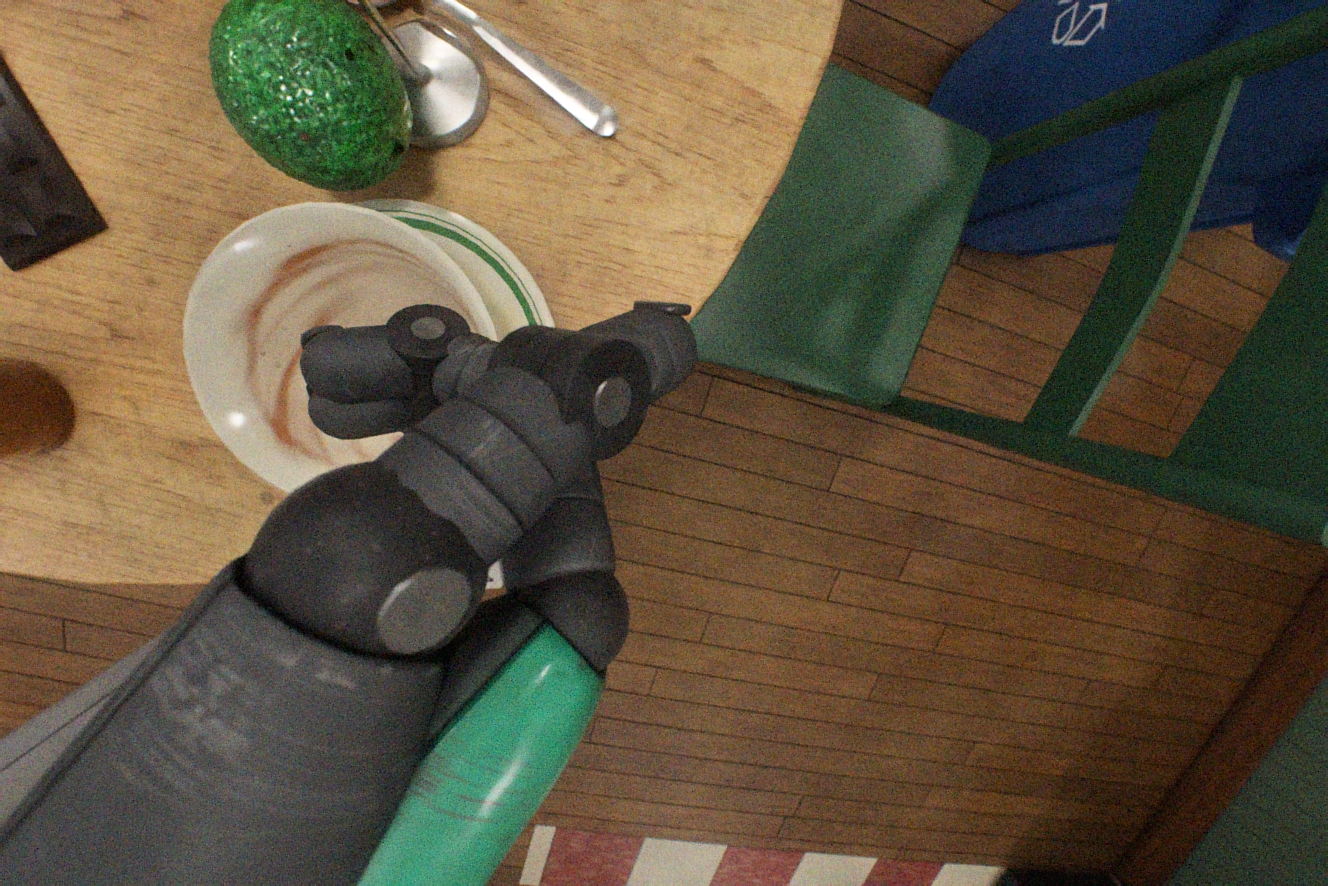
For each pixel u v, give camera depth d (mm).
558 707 67
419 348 99
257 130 151
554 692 67
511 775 60
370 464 58
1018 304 1043
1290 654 1381
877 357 574
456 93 214
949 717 1363
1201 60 340
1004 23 730
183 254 229
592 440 74
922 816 1473
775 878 1489
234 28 138
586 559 82
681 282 255
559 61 222
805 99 236
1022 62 660
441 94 213
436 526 55
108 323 234
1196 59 344
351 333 96
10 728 1107
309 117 149
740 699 1271
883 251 540
